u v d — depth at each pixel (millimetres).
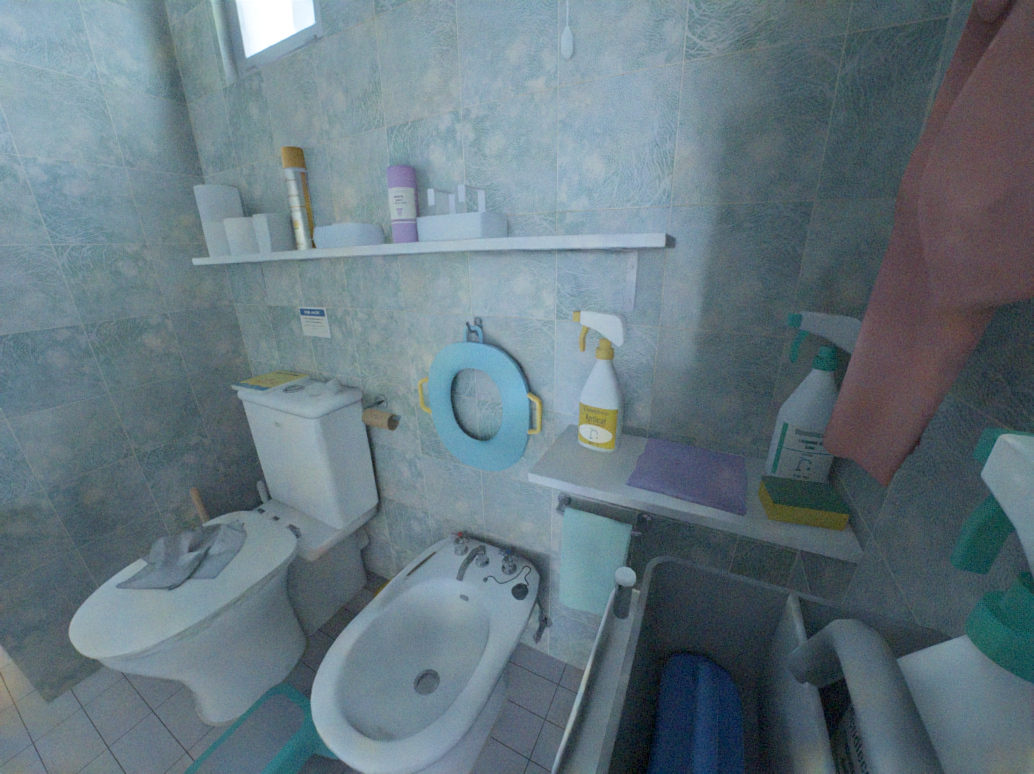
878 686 141
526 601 869
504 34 633
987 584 267
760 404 643
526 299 782
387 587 910
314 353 1165
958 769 144
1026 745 133
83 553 1007
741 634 297
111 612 767
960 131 239
